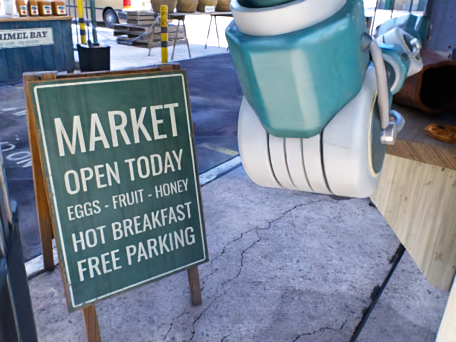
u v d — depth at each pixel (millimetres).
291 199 2354
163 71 1379
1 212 363
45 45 4916
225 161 2849
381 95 255
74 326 1422
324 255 1858
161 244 1418
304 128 255
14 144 3014
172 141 1414
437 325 1483
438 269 797
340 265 1793
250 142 284
